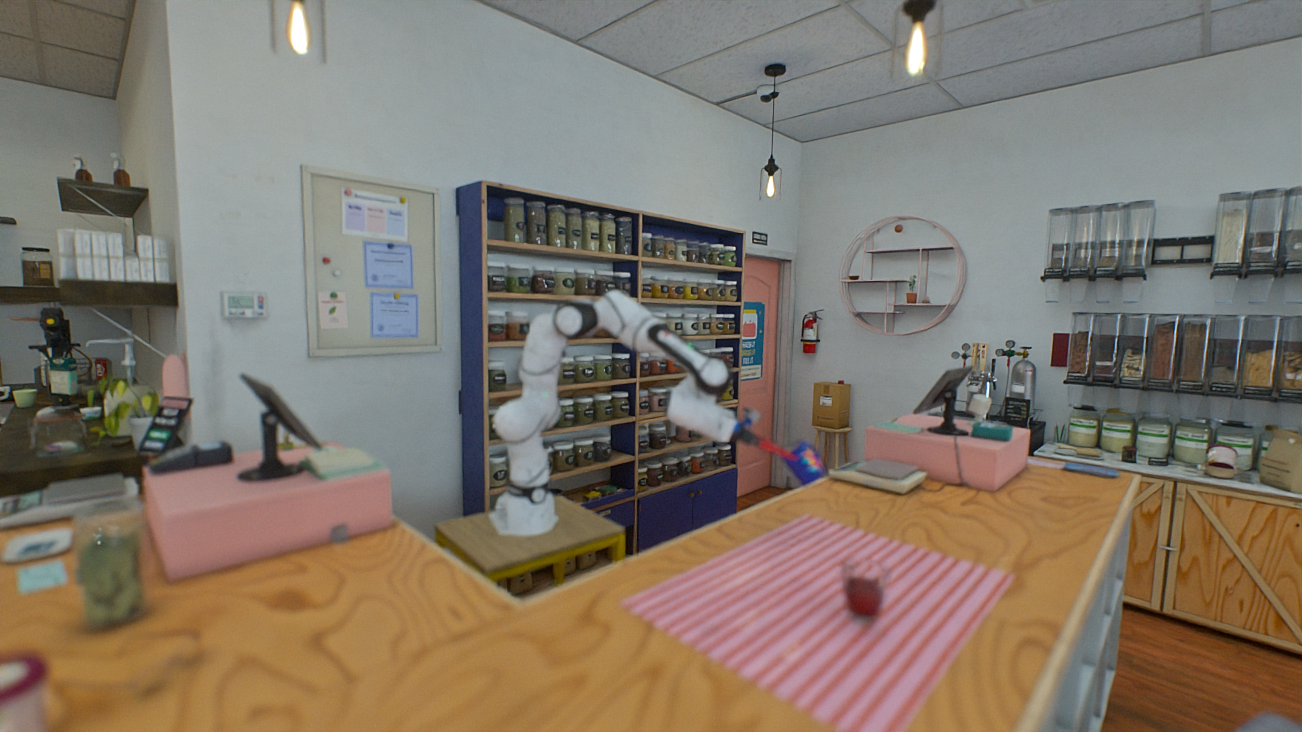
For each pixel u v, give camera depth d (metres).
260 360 2.189
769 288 4.894
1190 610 2.893
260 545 1.302
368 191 2.406
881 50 3.128
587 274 3.024
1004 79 3.477
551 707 0.842
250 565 1.276
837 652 0.991
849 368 4.664
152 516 1.392
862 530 1.553
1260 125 2.989
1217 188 3.114
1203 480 2.817
